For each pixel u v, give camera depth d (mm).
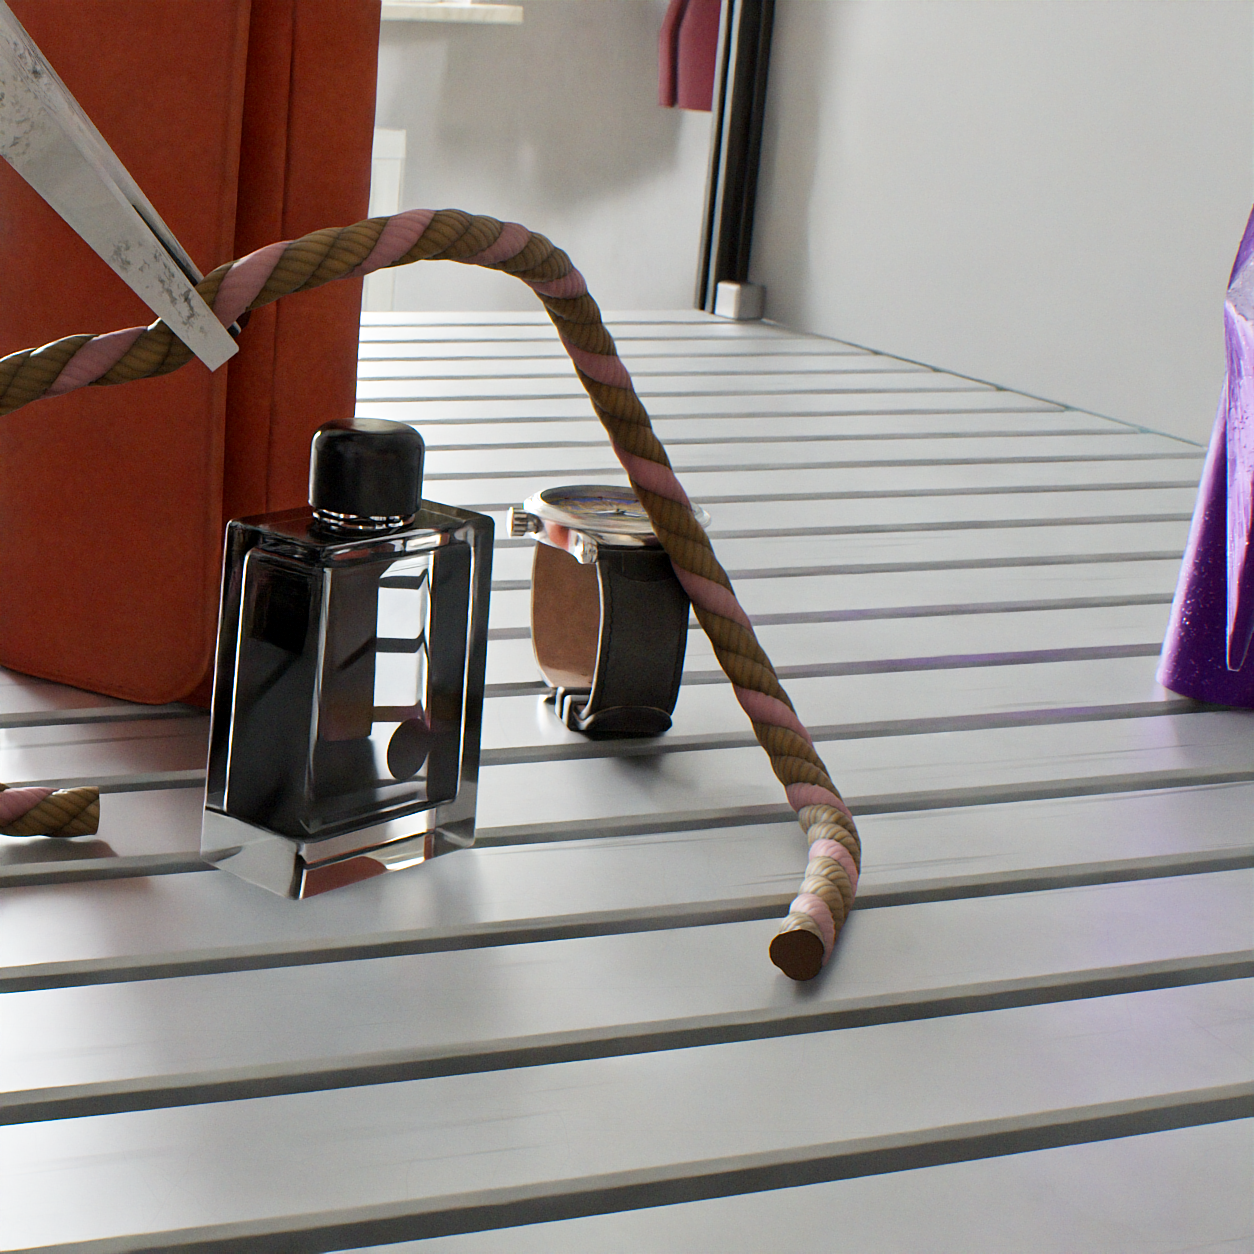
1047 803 523
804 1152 367
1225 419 591
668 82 3246
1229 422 578
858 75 1144
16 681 589
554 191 3542
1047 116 1017
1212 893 473
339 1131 369
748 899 466
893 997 423
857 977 430
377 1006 414
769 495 824
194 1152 362
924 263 1105
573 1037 406
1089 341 1001
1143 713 599
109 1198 348
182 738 550
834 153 1167
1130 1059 399
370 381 1014
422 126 3462
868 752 555
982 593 701
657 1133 371
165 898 458
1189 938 451
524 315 1218
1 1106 378
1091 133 991
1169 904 467
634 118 3540
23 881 472
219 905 455
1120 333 983
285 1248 344
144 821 498
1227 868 498
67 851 480
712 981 427
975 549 755
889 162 1125
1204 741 570
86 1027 403
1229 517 569
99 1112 383
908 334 1120
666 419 963
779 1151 366
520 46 3464
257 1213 344
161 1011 409
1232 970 444
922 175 1102
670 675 547
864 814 525
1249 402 569
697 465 867
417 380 1031
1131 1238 341
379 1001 416
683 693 595
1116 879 490
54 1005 411
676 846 492
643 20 3499
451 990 421
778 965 428
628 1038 408
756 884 473
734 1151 365
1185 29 934
